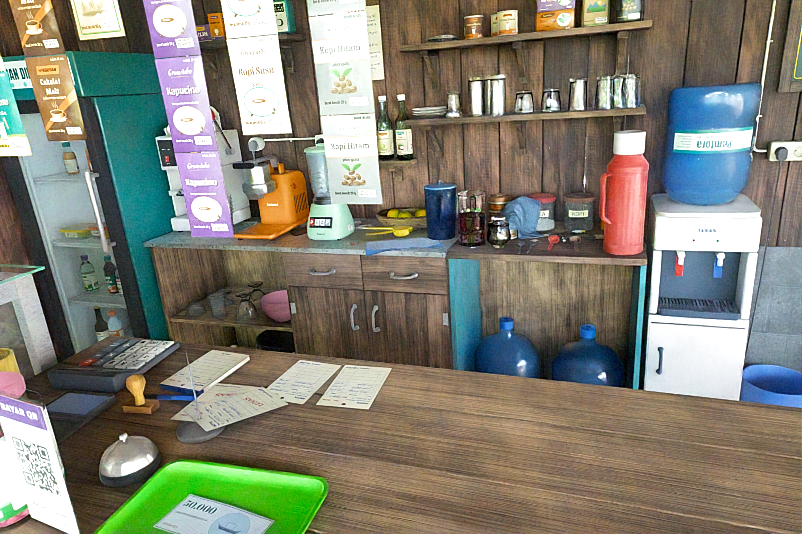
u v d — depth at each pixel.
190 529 0.746
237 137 2.732
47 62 0.810
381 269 2.220
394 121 2.518
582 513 0.733
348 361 1.173
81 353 1.306
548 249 2.036
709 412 0.922
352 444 0.903
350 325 2.354
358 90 0.674
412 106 2.470
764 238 2.192
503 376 1.071
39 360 1.245
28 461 0.733
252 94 0.719
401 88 2.460
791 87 1.994
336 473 0.839
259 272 3.016
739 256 2.003
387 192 2.638
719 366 2.034
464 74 2.355
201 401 1.035
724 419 0.902
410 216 2.461
